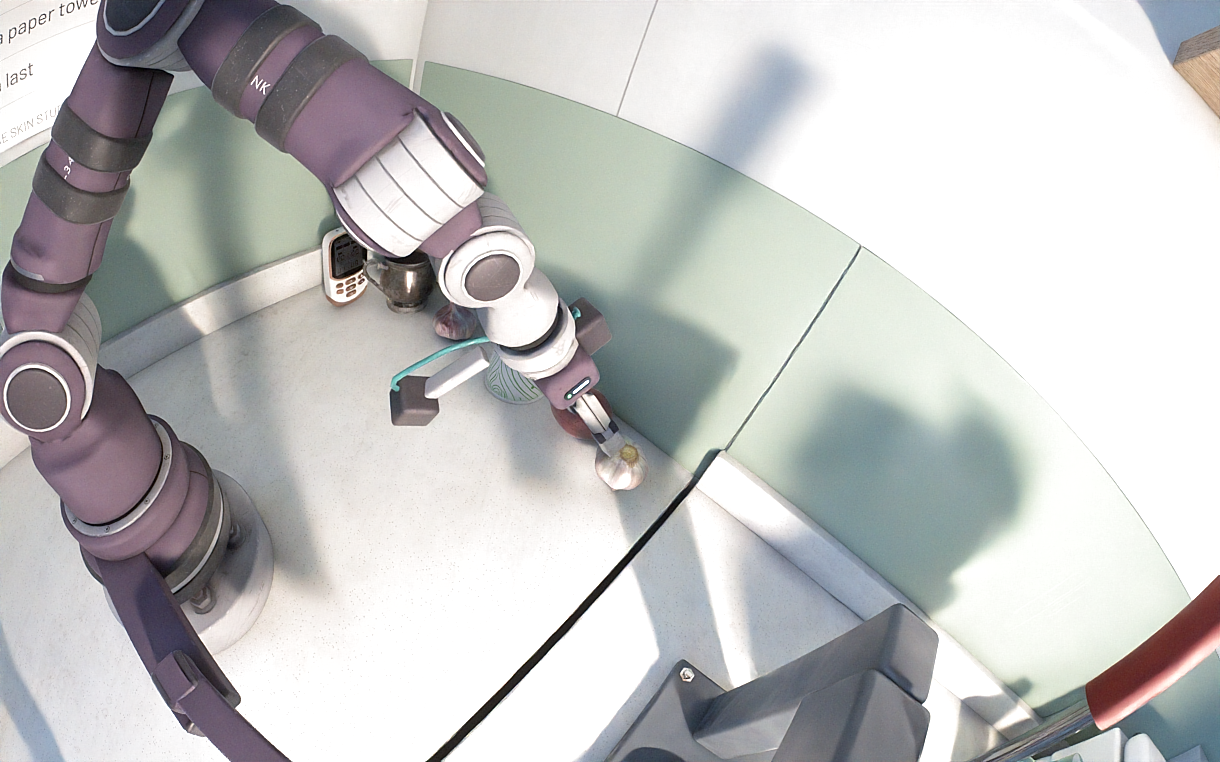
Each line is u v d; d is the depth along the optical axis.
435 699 0.321
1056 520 0.299
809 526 0.475
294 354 0.496
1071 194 0.189
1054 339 0.249
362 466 0.434
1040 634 0.346
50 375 0.110
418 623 0.357
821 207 0.325
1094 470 0.258
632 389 0.546
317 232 0.540
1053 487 0.292
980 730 0.413
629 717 0.355
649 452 0.561
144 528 0.192
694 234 0.402
